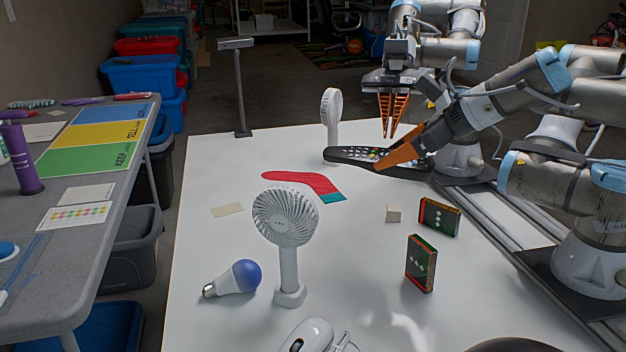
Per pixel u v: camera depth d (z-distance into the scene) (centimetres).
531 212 94.9
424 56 89.9
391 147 77.8
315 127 156.5
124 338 153.9
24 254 90.4
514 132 347.8
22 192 114.0
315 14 974.7
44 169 128.1
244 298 76.8
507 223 96.4
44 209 107.3
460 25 94.4
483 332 68.4
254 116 402.1
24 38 223.3
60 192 115.4
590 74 75.3
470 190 110.7
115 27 431.2
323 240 92.3
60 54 271.7
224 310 74.2
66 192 115.0
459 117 64.1
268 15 772.1
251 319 72.2
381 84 80.1
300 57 653.0
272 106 429.2
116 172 125.9
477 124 63.5
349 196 109.5
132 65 330.2
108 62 342.9
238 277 74.8
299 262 85.7
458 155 108.7
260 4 1058.9
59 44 272.0
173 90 350.3
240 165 128.2
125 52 372.8
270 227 68.4
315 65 596.6
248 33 742.3
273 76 545.4
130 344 149.9
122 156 135.5
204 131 368.8
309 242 91.8
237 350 66.4
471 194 108.8
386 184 114.9
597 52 76.4
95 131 157.3
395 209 97.4
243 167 126.9
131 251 176.5
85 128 160.6
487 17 463.9
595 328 65.5
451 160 110.0
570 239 72.6
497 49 453.0
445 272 81.8
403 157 68.1
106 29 394.5
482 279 79.7
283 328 70.2
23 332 73.2
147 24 441.2
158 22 447.4
